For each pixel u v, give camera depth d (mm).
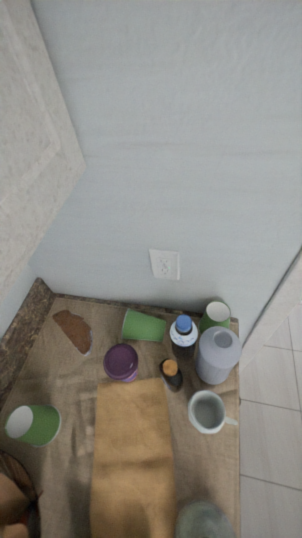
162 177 392
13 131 229
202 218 445
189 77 279
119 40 264
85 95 316
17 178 240
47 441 576
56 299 825
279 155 328
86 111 332
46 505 517
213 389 616
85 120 342
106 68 288
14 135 231
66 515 504
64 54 285
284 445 1241
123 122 334
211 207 421
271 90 273
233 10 230
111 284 722
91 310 786
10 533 423
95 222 513
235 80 272
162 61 272
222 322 604
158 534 465
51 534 490
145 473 524
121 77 292
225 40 248
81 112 335
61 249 623
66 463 556
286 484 1154
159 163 373
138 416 595
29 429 506
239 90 279
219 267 552
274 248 470
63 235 572
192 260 551
